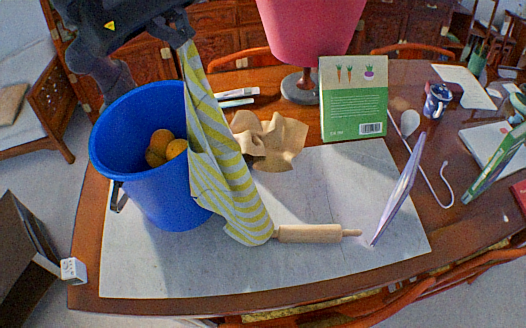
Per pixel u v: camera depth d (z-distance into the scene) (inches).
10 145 60.75
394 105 38.02
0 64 58.76
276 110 37.24
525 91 43.17
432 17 72.02
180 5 12.37
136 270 23.74
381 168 30.92
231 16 66.60
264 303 22.67
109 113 22.15
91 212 27.80
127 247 25.16
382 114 32.21
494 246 38.04
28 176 70.43
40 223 59.30
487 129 34.08
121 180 17.65
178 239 25.98
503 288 48.38
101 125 21.35
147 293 22.41
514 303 45.16
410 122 30.53
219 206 20.11
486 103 38.94
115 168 23.20
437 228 26.46
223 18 66.55
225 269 24.27
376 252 24.98
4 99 61.17
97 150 20.05
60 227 60.10
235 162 18.99
